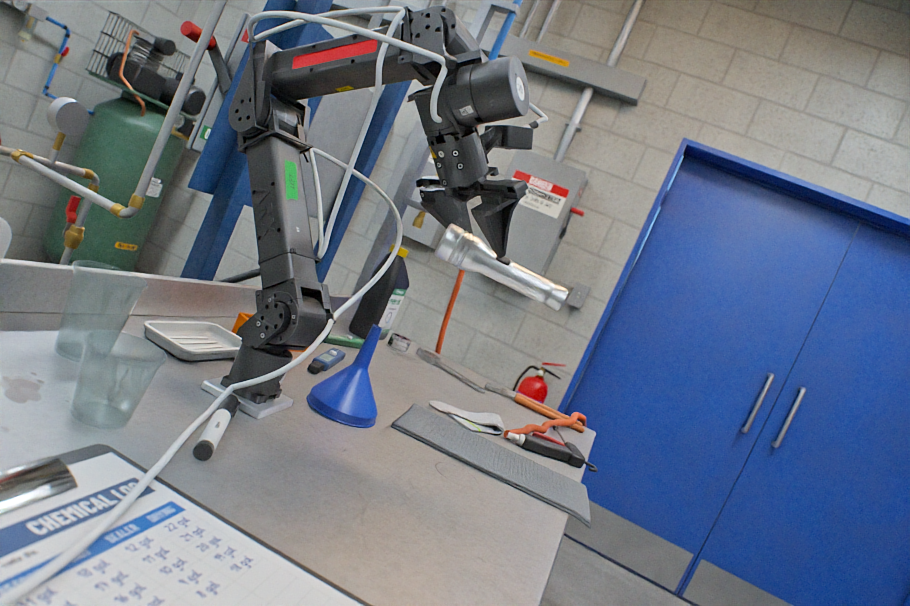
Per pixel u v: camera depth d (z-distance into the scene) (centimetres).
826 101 265.4
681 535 285.7
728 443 282.5
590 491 299.4
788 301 278.9
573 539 300.2
